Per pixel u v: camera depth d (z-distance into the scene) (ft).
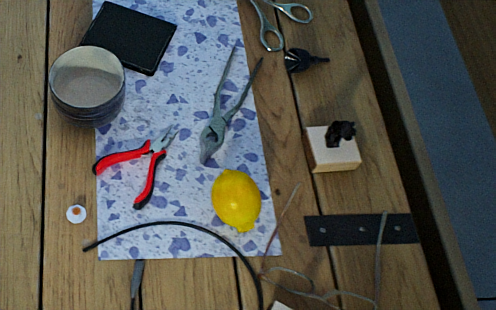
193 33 2.901
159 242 2.372
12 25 2.924
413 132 2.857
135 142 2.598
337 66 2.811
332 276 2.315
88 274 2.310
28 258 2.340
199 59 2.823
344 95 2.730
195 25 2.926
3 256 2.344
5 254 2.348
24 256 2.344
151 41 2.830
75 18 2.948
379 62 3.119
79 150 2.580
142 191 2.419
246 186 2.261
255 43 2.877
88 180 2.509
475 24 2.328
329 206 2.457
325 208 2.452
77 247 2.364
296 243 2.377
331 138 2.462
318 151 2.491
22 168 2.536
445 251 2.568
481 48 2.296
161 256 2.343
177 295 2.271
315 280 2.303
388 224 2.412
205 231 2.383
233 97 2.717
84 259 2.339
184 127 2.637
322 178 2.520
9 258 2.340
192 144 2.594
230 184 2.264
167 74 2.779
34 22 2.934
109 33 2.852
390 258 2.348
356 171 2.538
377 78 3.145
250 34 2.904
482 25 2.287
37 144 2.594
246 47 2.865
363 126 2.649
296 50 2.707
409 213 2.437
